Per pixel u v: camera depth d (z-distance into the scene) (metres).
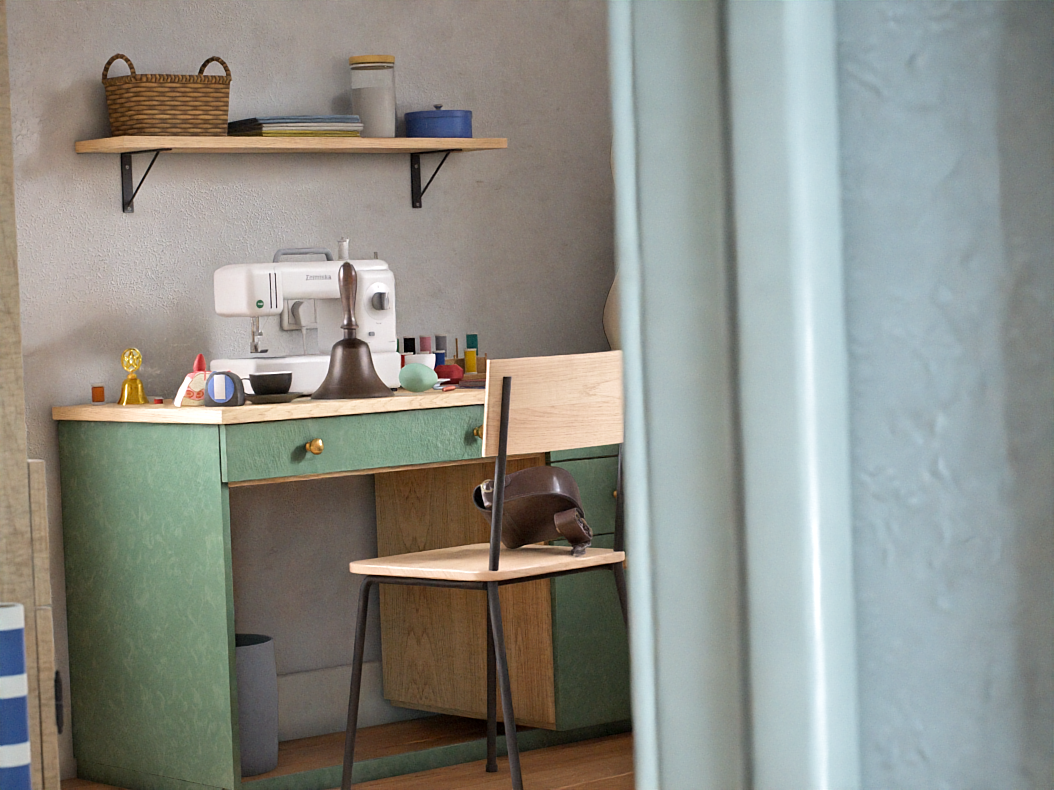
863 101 1.161
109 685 5.398
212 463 5.085
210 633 5.123
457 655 5.828
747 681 1.211
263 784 5.189
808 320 1.163
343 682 5.970
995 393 1.117
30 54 5.457
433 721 6.054
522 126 6.315
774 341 1.174
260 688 5.464
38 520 2.581
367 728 5.994
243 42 5.797
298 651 5.907
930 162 1.135
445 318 6.169
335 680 5.956
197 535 5.136
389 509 5.974
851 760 1.183
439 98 6.151
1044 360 1.097
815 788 1.173
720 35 1.198
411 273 6.103
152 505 5.245
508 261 6.291
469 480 5.764
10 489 2.559
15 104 5.436
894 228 1.152
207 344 5.744
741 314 1.188
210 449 5.087
